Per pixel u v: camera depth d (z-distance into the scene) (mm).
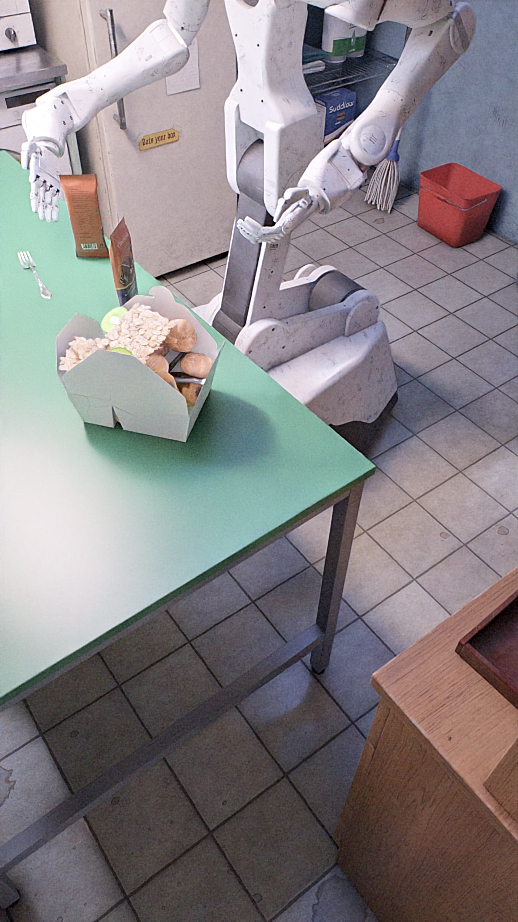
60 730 1614
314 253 3040
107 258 1600
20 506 1104
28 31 2191
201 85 2425
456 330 2679
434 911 1086
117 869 1423
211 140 2582
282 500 1121
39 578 1014
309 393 1856
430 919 1117
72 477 1147
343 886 1409
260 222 1663
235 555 1055
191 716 1421
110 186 2469
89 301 1484
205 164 2630
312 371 1916
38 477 1146
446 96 3088
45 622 966
